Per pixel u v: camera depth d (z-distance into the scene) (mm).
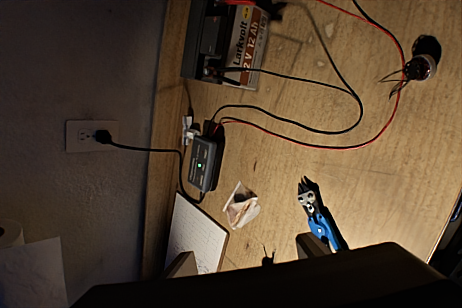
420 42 296
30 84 419
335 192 397
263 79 476
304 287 52
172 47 588
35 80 423
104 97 531
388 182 341
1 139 409
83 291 641
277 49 449
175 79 624
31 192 477
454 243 824
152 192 688
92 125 527
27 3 367
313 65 405
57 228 541
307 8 401
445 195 291
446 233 941
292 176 449
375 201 355
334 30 374
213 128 584
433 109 294
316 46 398
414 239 320
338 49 374
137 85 578
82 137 519
